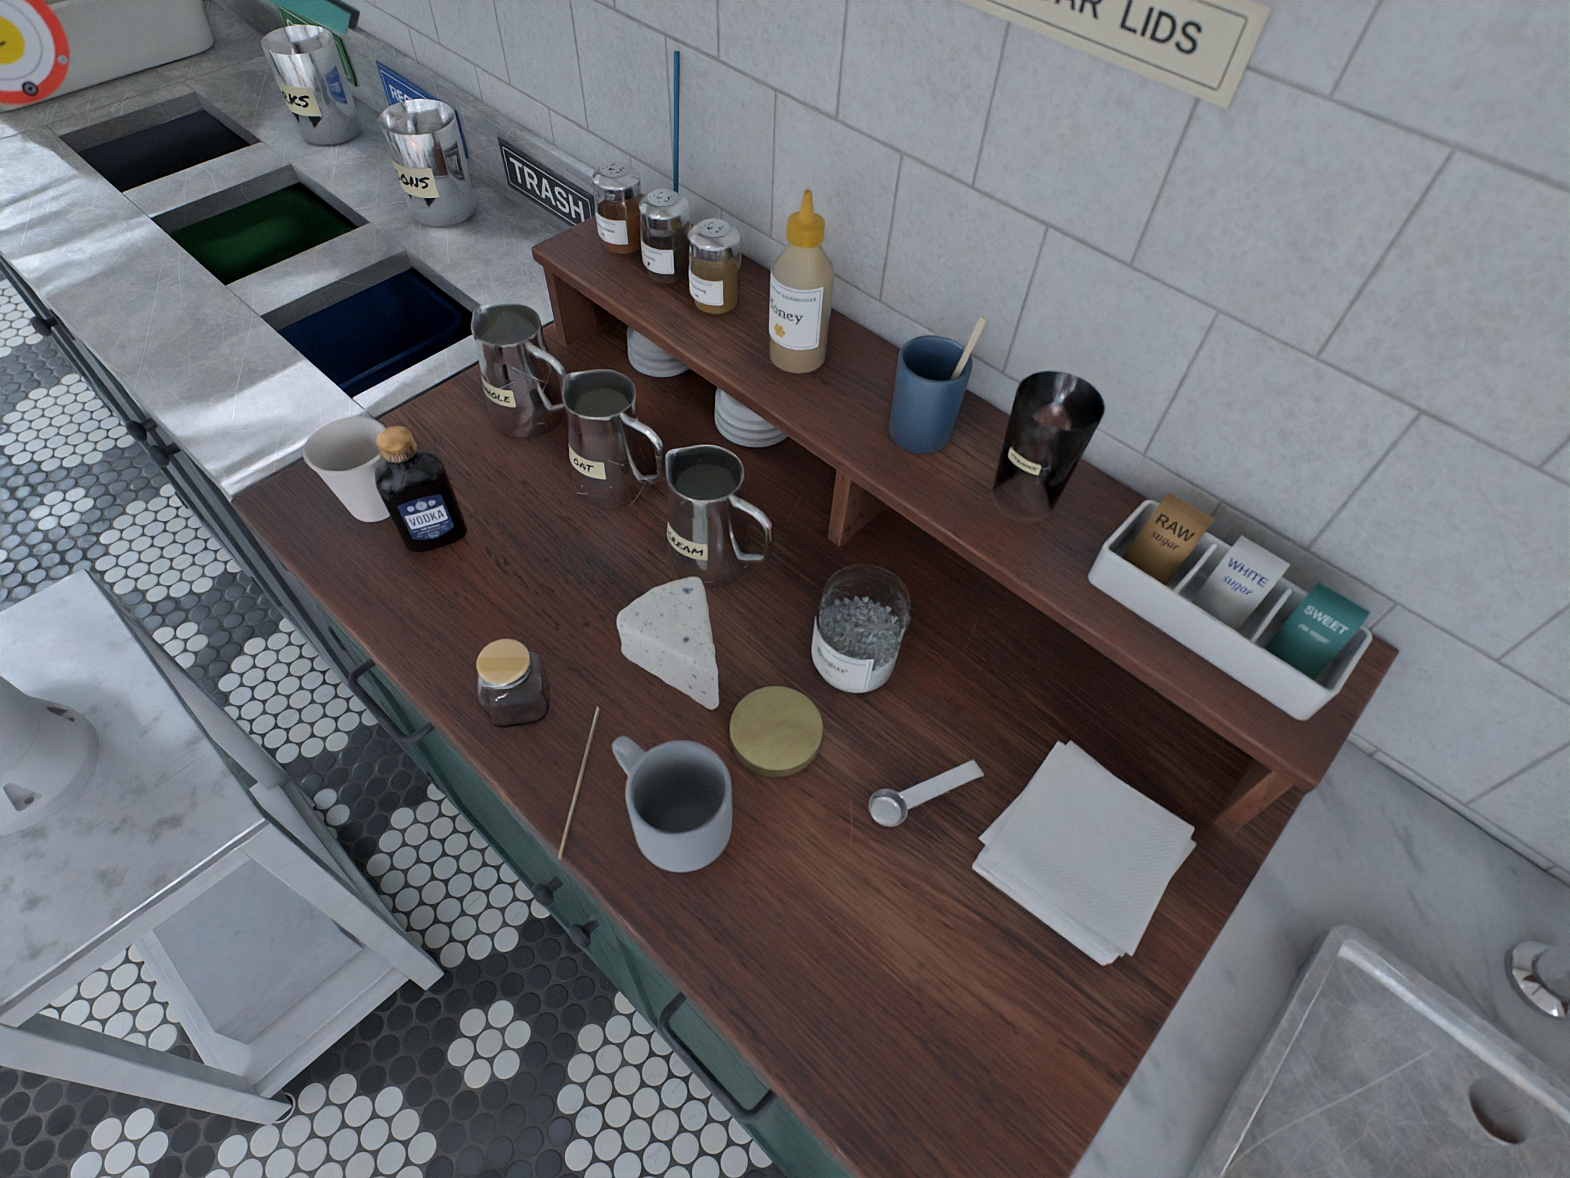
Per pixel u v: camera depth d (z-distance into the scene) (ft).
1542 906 2.435
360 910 3.894
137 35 4.637
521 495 3.136
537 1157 4.523
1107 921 2.209
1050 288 2.508
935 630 2.879
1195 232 2.138
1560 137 1.593
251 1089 4.214
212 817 3.069
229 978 4.194
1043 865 2.289
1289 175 1.927
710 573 2.861
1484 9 1.564
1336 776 2.638
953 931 2.325
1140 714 2.731
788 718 2.613
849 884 2.385
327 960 4.403
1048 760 2.457
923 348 2.645
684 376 3.539
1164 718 2.727
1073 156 2.236
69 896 2.895
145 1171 4.416
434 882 5.303
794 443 3.348
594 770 2.543
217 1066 4.304
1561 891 2.463
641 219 3.022
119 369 3.417
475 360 3.539
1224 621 2.385
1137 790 2.583
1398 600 2.334
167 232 4.087
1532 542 2.023
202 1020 4.381
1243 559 2.337
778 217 3.099
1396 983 2.267
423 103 3.889
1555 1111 2.124
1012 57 2.195
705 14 2.790
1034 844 2.321
